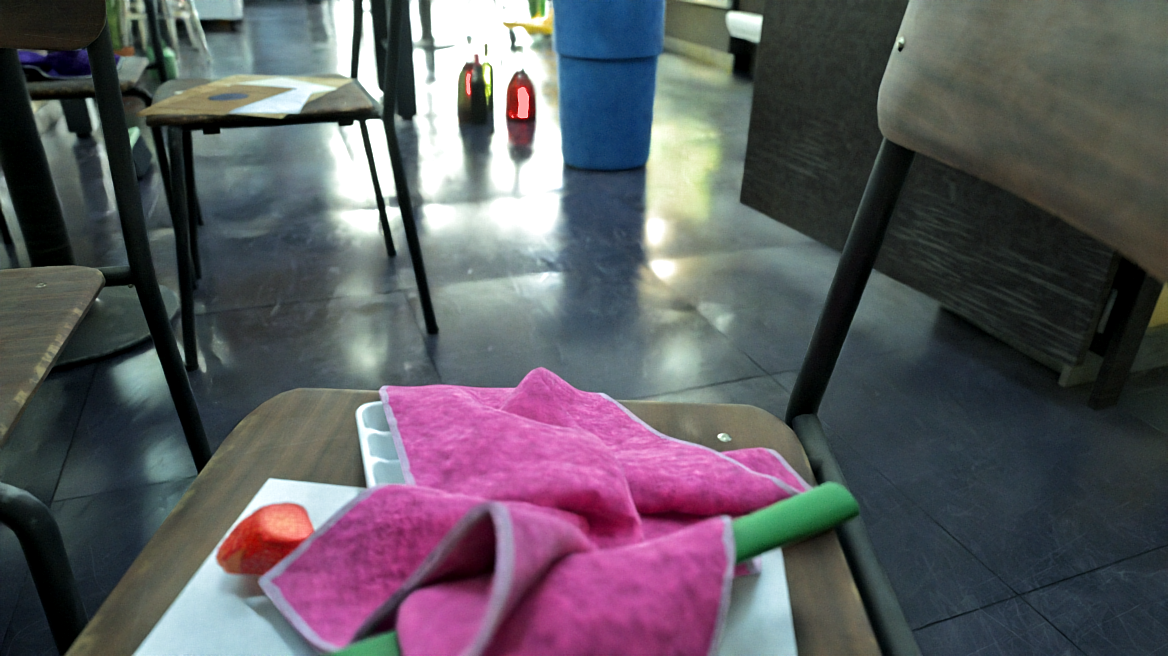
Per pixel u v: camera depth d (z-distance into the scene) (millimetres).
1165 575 1053
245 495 450
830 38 1760
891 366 1555
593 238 2152
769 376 1505
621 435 509
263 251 1997
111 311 1600
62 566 499
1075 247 1335
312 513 438
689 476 439
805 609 386
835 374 1519
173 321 1636
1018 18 363
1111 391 1417
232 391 1400
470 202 2401
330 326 1637
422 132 3197
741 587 398
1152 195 275
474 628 263
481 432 446
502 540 267
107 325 1552
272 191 2443
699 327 1684
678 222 2292
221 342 1561
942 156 411
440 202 2392
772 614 382
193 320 1427
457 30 6408
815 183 1887
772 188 2035
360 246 2047
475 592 290
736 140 3235
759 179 2077
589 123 2668
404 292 1802
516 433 444
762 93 2004
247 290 1784
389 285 1831
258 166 2688
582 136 2702
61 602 502
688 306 1777
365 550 374
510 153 2939
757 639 368
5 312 647
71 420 1303
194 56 4832
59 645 513
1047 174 335
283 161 2754
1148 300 1335
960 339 1670
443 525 377
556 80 4398
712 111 3754
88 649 356
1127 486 1228
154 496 1139
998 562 1068
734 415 541
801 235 2224
